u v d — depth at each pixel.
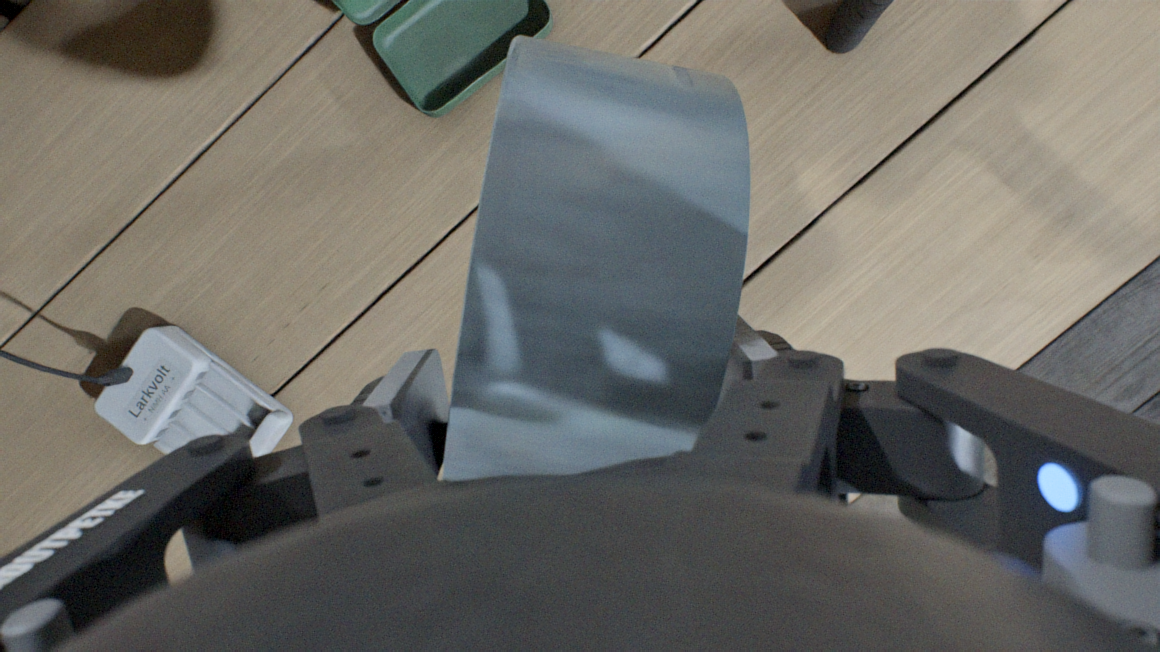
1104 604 0.064
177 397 0.497
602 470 0.089
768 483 0.061
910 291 0.478
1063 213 0.467
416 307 0.506
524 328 0.123
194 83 0.511
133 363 0.497
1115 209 0.465
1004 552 0.089
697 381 0.128
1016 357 0.474
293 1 0.502
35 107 0.521
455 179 0.499
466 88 0.475
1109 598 0.065
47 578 0.076
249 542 0.106
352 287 0.509
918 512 0.106
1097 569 0.068
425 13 0.492
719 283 0.126
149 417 0.497
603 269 0.124
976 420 0.090
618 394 0.128
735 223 0.128
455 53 0.492
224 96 0.509
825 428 0.084
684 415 0.130
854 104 0.474
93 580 0.080
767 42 0.477
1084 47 0.461
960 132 0.470
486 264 0.121
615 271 0.124
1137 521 0.066
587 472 0.089
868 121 0.474
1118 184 0.464
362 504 0.067
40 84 0.520
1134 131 0.461
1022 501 0.085
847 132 0.476
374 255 0.506
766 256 0.484
